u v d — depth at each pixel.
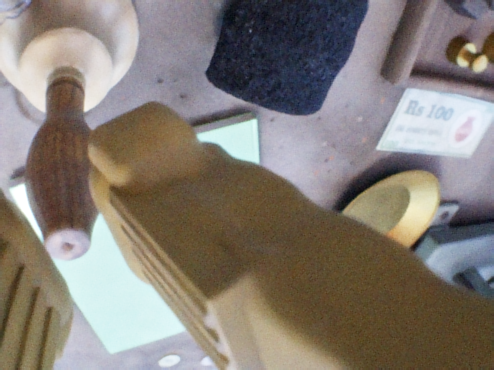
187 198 0.056
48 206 0.108
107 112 0.258
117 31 0.208
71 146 0.120
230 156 0.068
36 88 0.176
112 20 0.204
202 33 0.248
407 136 0.371
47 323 0.065
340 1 0.209
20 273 0.061
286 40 0.212
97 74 0.183
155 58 0.247
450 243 0.461
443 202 0.470
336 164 0.363
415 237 0.460
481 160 0.446
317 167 0.357
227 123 0.290
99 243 0.310
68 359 0.409
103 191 0.064
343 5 0.210
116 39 0.207
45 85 0.173
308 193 0.374
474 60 0.293
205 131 0.284
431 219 0.448
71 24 0.174
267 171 0.061
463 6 0.265
